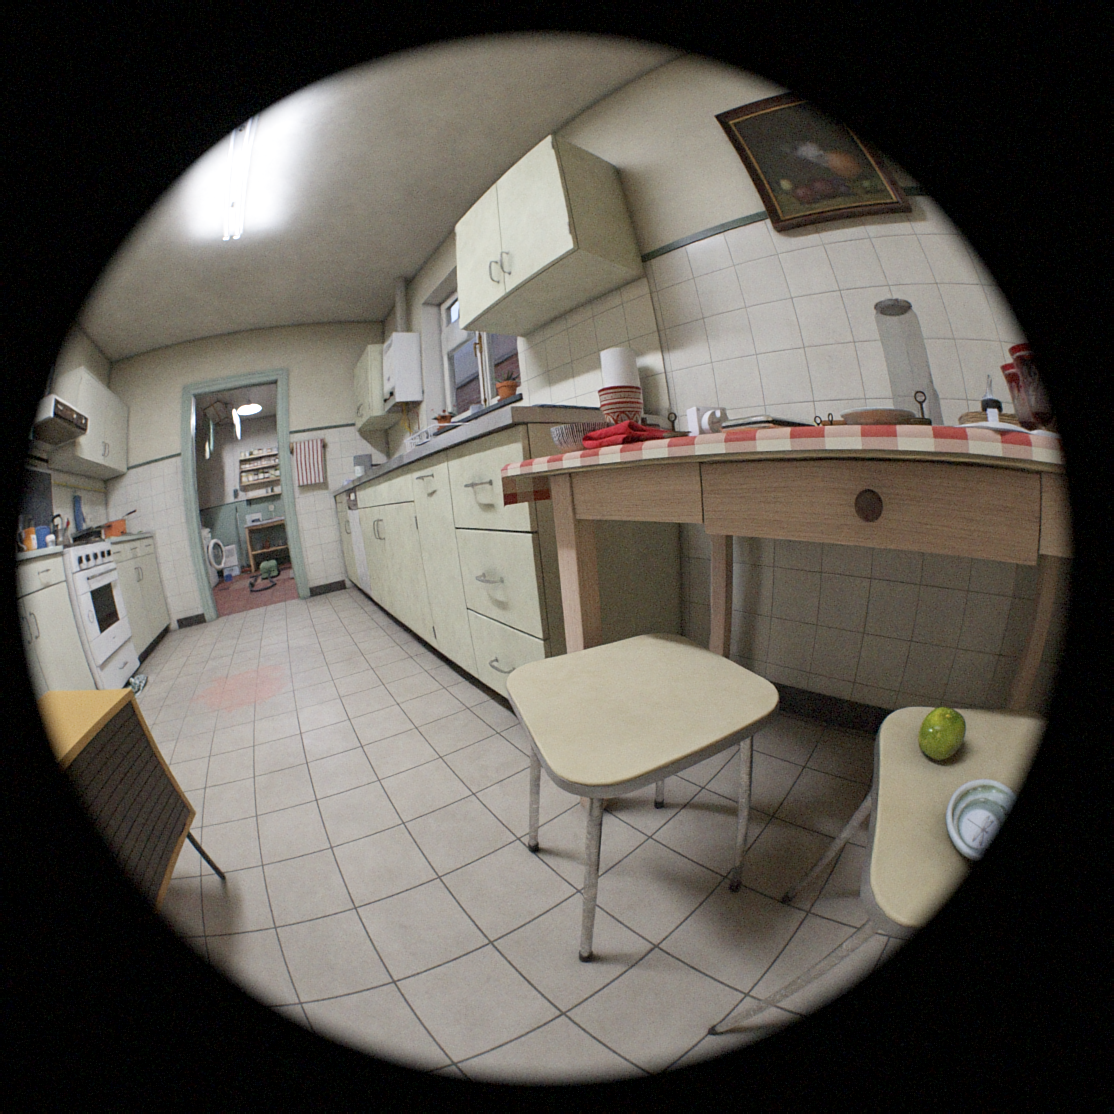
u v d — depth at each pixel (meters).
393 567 1.881
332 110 0.582
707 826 0.658
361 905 0.482
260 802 0.726
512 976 0.356
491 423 0.881
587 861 0.365
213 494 4.831
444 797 0.849
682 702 0.433
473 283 1.298
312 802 0.775
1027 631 0.350
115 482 1.778
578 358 1.403
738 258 0.799
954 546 0.213
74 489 1.168
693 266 0.922
